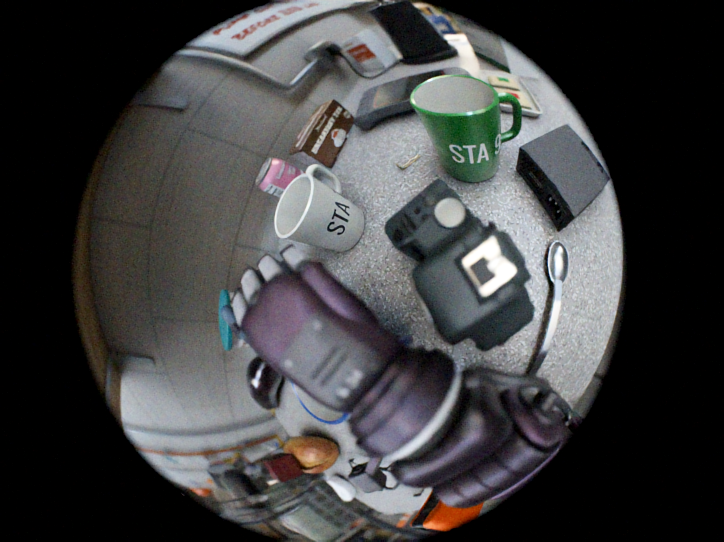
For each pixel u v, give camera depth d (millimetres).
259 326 76
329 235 188
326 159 271
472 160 101
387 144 213
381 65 231
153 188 133
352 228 204
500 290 56
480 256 64
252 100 190
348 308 81
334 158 281
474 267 65
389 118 214
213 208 250
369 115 201
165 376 206
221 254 296
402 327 174
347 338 70
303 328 72
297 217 221
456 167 124
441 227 93
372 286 206
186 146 151
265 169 229
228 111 172
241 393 431
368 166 232
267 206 336
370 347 69
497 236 64
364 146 244
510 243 61
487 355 110
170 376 220
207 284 288
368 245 217
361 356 65
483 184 127
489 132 66
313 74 227
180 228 210
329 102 212
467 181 135
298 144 244
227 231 290
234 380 399
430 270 80
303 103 267
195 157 177
